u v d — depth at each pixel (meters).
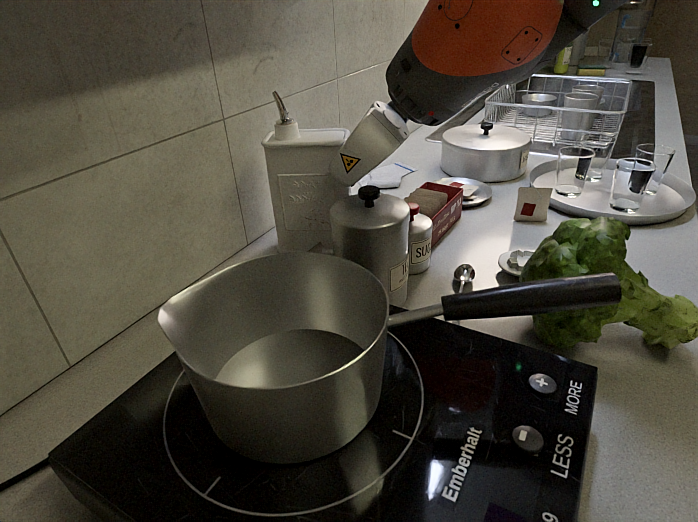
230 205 0.661
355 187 0.899
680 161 0.941
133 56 0.479
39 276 0.447
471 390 0.372
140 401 0.377
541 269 0.455
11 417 0.444
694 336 0.442
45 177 0.430
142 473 0.321
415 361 0.403
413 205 0.601
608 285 0.308
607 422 0.408
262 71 0.654
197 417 0.361
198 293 0.367
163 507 0.299
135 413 0.367
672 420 0.407
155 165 0.534
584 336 0.437
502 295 0.317
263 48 0.645
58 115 0.428
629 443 0.389
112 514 0.306
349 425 0.320
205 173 0.605
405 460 0.320
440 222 0.687
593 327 0.432
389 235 0.492
